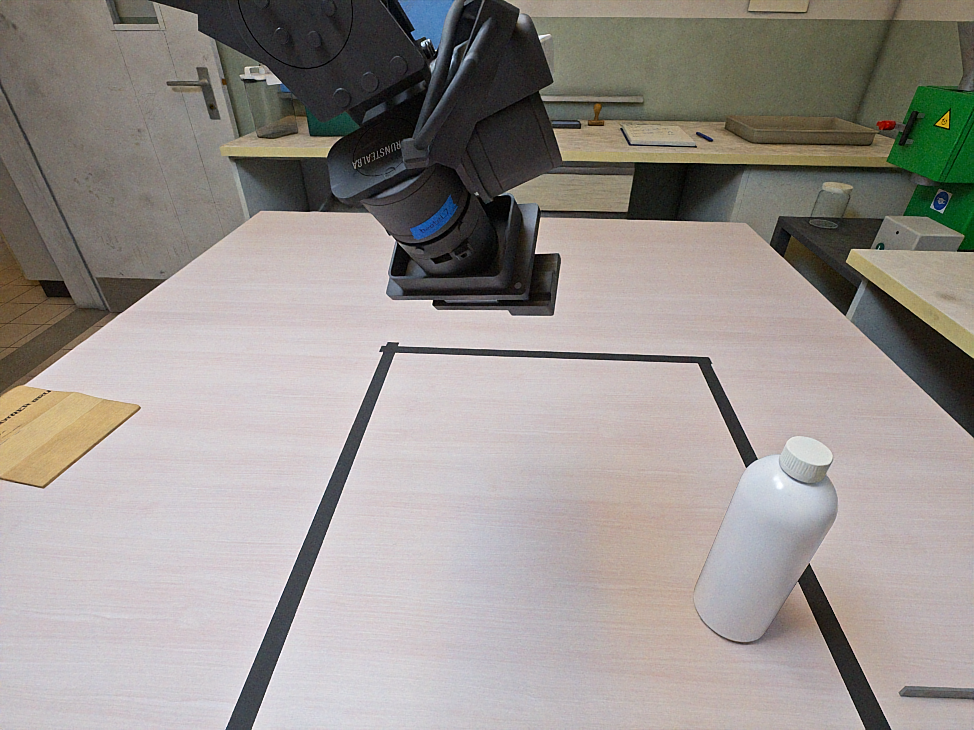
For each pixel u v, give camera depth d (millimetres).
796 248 1758
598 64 1962
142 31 1842
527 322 880
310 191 2284
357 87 231
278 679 405
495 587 471
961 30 1105
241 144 1650
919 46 1702
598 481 579
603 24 1888
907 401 701
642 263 1092
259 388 722
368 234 1232
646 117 2059
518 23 225
